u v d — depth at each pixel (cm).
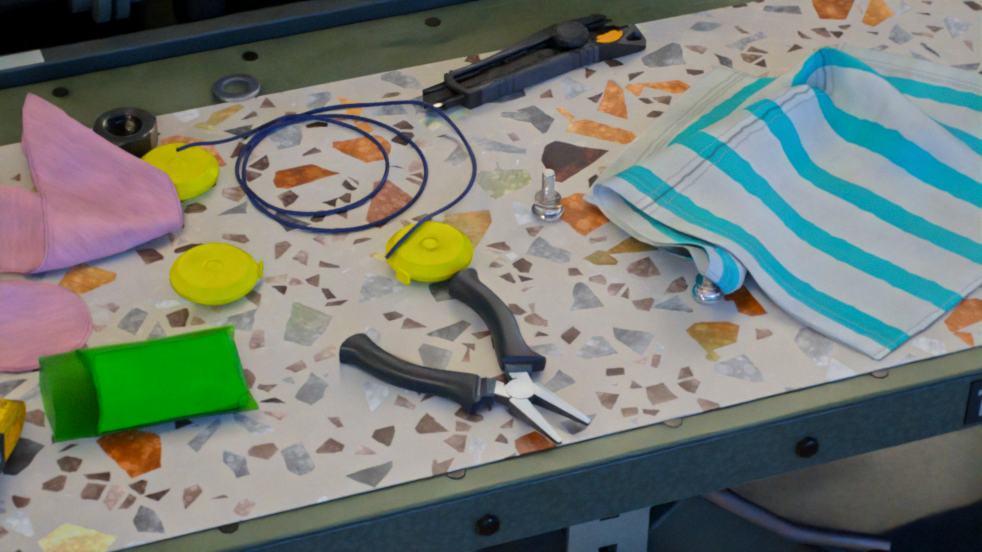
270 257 147.6
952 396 141.7
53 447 135.1
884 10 168.2
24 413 135.6
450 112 158.8
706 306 144.7
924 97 160.3
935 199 152.3
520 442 135.9
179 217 148.3
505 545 180.4
